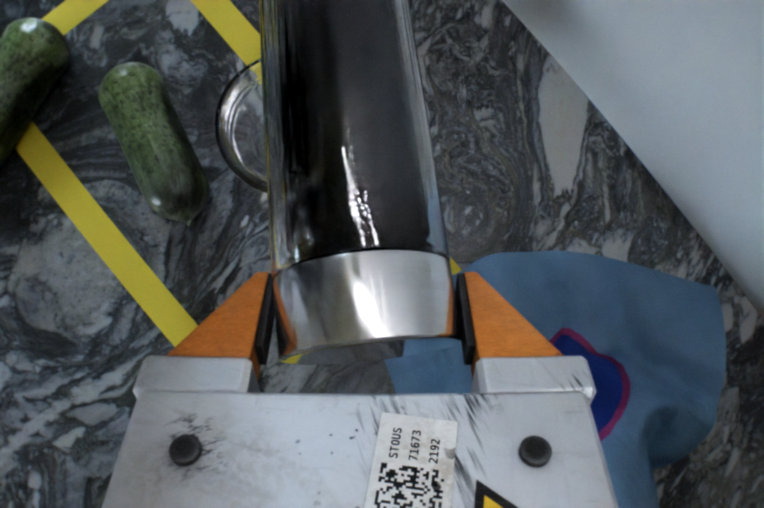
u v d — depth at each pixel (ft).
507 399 0.366
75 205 1.560
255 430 0.349
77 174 1.567
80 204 1.561
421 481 0.323
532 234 1.662
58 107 1.575
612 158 1.700
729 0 1.052
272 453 0.337
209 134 1.606
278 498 0.316
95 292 1.549
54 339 1.530
